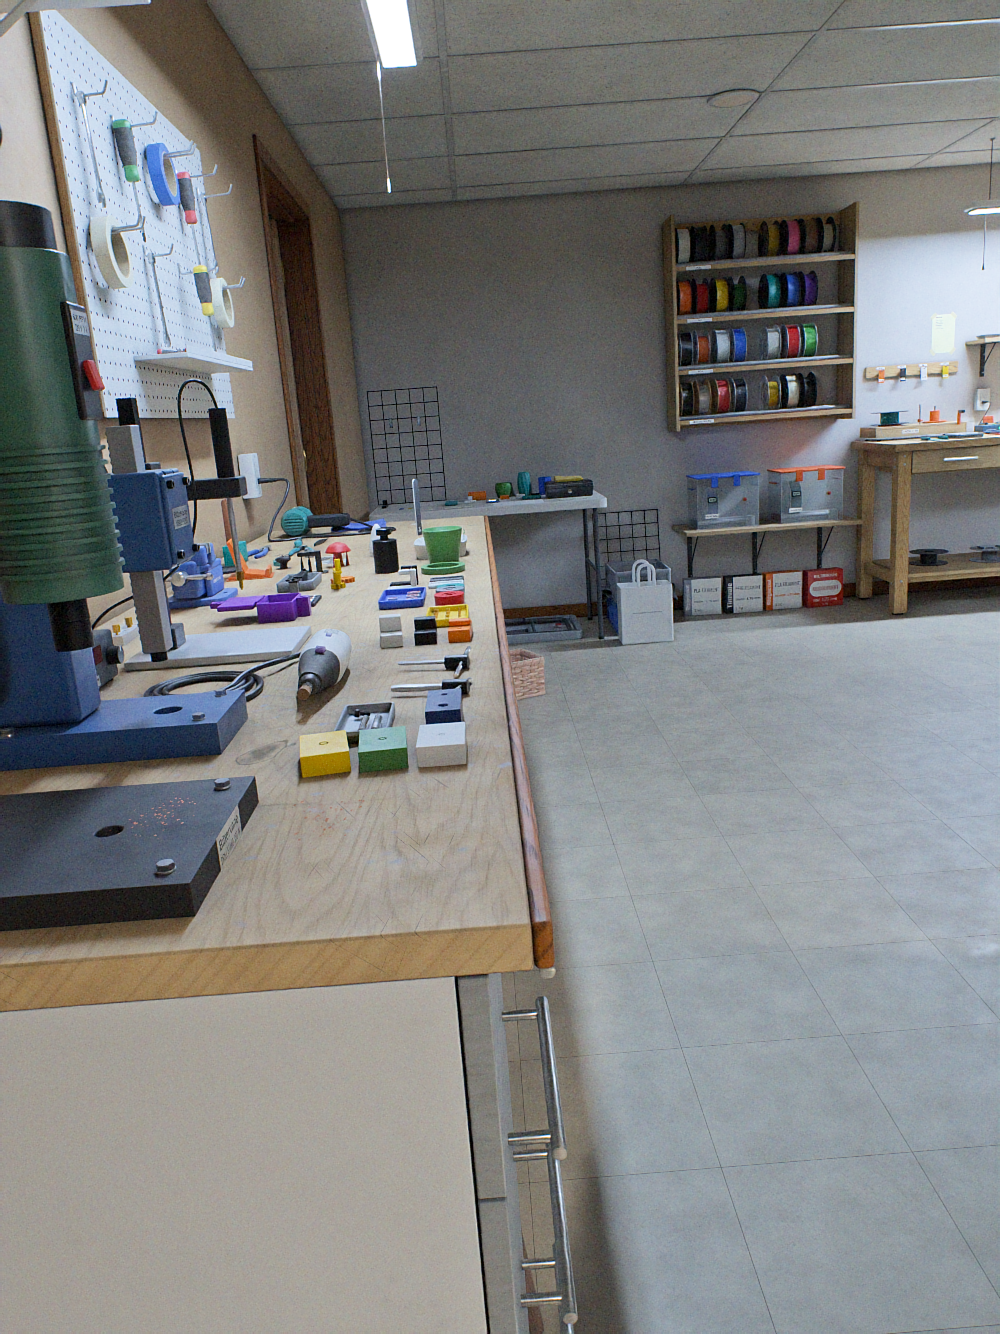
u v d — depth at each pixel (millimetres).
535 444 5547
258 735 926
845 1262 1370
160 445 1964
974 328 5459
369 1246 600
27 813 707
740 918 2298
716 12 2949
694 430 5552
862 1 2947
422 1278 607
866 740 3407
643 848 2700
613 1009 1985
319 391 4255
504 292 5344
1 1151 576
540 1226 1468
